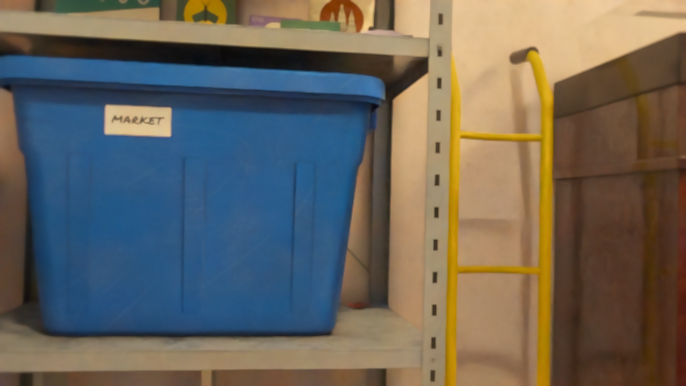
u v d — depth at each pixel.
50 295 0.935
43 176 0.918
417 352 0.934
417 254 1.400
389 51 0.937
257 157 0.952
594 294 1.257
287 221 0.971
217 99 0.936
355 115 0.968
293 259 0.975
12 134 1.288
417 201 1.403
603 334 1.221
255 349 0.902
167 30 0.893
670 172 1.036
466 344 1.412
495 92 1.433
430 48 0.943
